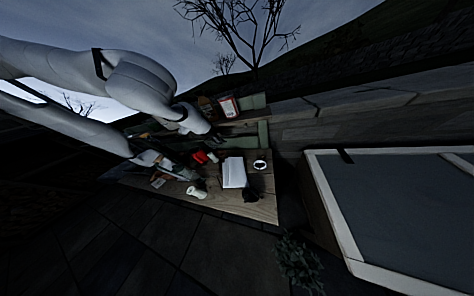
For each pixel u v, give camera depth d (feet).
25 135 4.891
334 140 1.870
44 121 0.660
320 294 1.815
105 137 0.914
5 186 4.976
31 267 3.769
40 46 0.365
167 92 0.482
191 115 0.694
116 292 2.576
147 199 5.073
